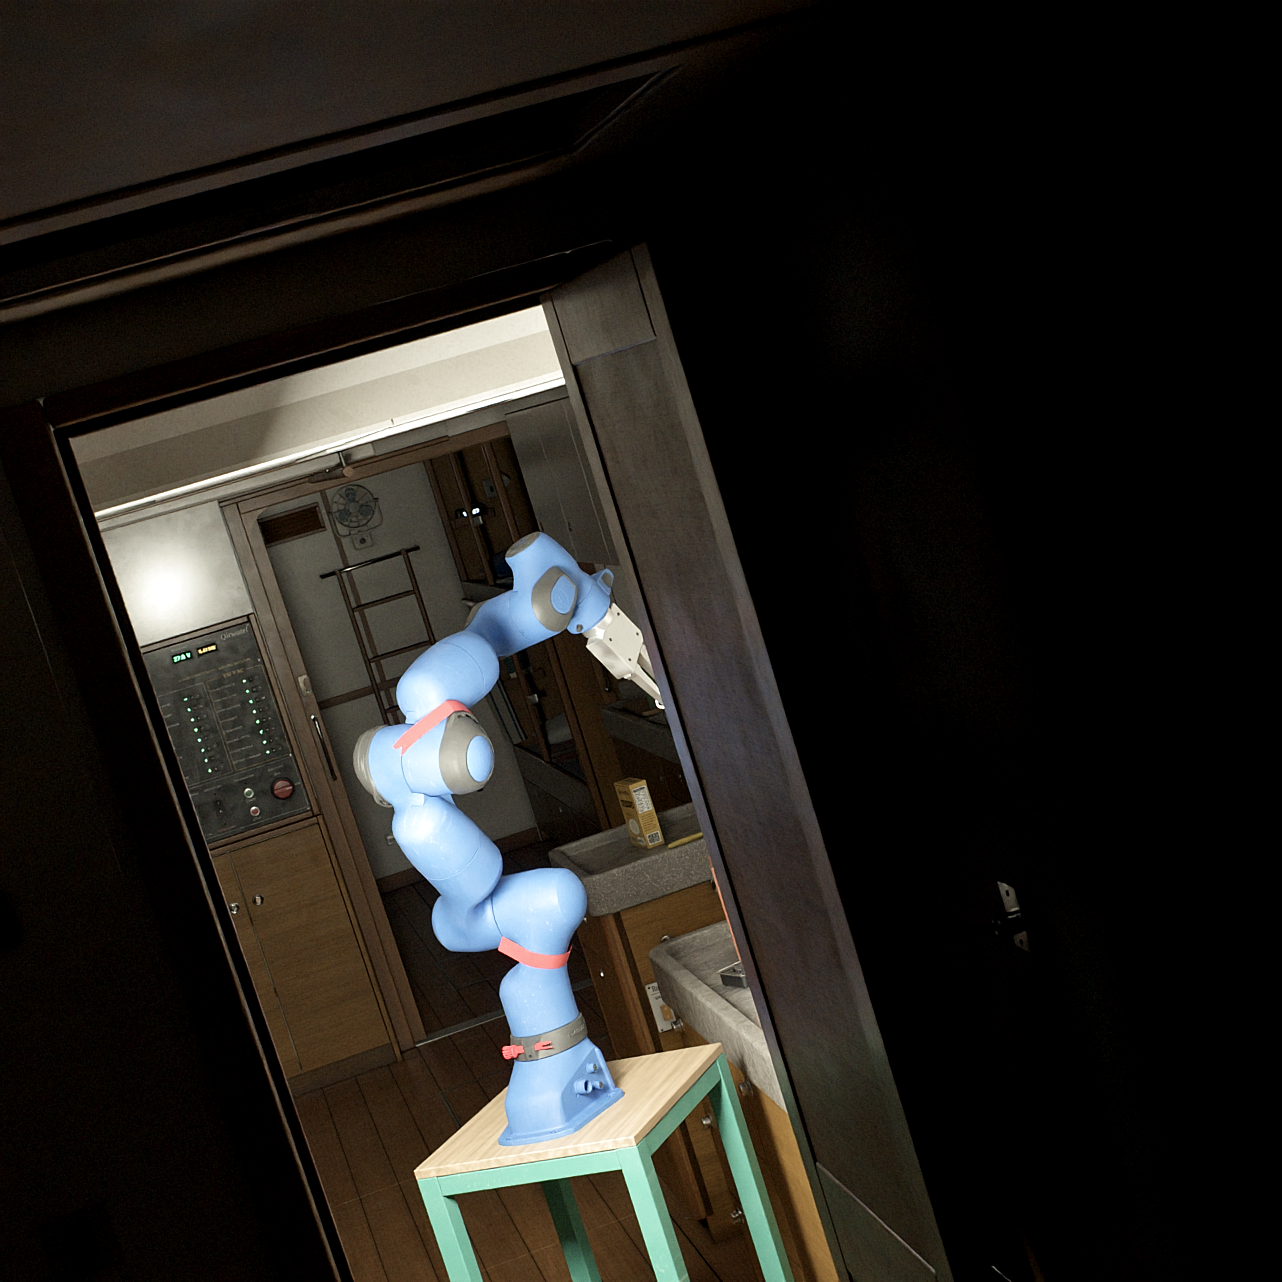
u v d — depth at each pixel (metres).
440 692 3.556
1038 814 1.906
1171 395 1.793
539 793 11.113
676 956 4.718
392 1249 6.362
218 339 2.237
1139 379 1.785
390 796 3.577
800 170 1.956
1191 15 1.793
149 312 2.219
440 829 3.544
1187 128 1.778
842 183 1.867
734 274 2.243
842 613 2.263
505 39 1.352
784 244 2.063
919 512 1.947
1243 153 1.791
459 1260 3.737
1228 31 1.801
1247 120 1.790
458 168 2.055
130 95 1.180
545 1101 3.695
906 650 2.105
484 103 1.556
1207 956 1.838
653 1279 5.622
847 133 1.819
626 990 5.626
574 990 8.523
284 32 1.132
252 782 8.060
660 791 7.875
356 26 1.172
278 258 2.244
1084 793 1.803
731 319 2.303
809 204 1.962
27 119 1.163
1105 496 1.786
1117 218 1.770
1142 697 1.807
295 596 11.216
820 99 1.853
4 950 2.234
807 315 2.066
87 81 1.110
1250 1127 1.859
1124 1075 1.910
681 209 2.335
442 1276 6.050
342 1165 7.246
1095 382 1.777
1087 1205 2.122
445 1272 6.073
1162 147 1.775
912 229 1.754
